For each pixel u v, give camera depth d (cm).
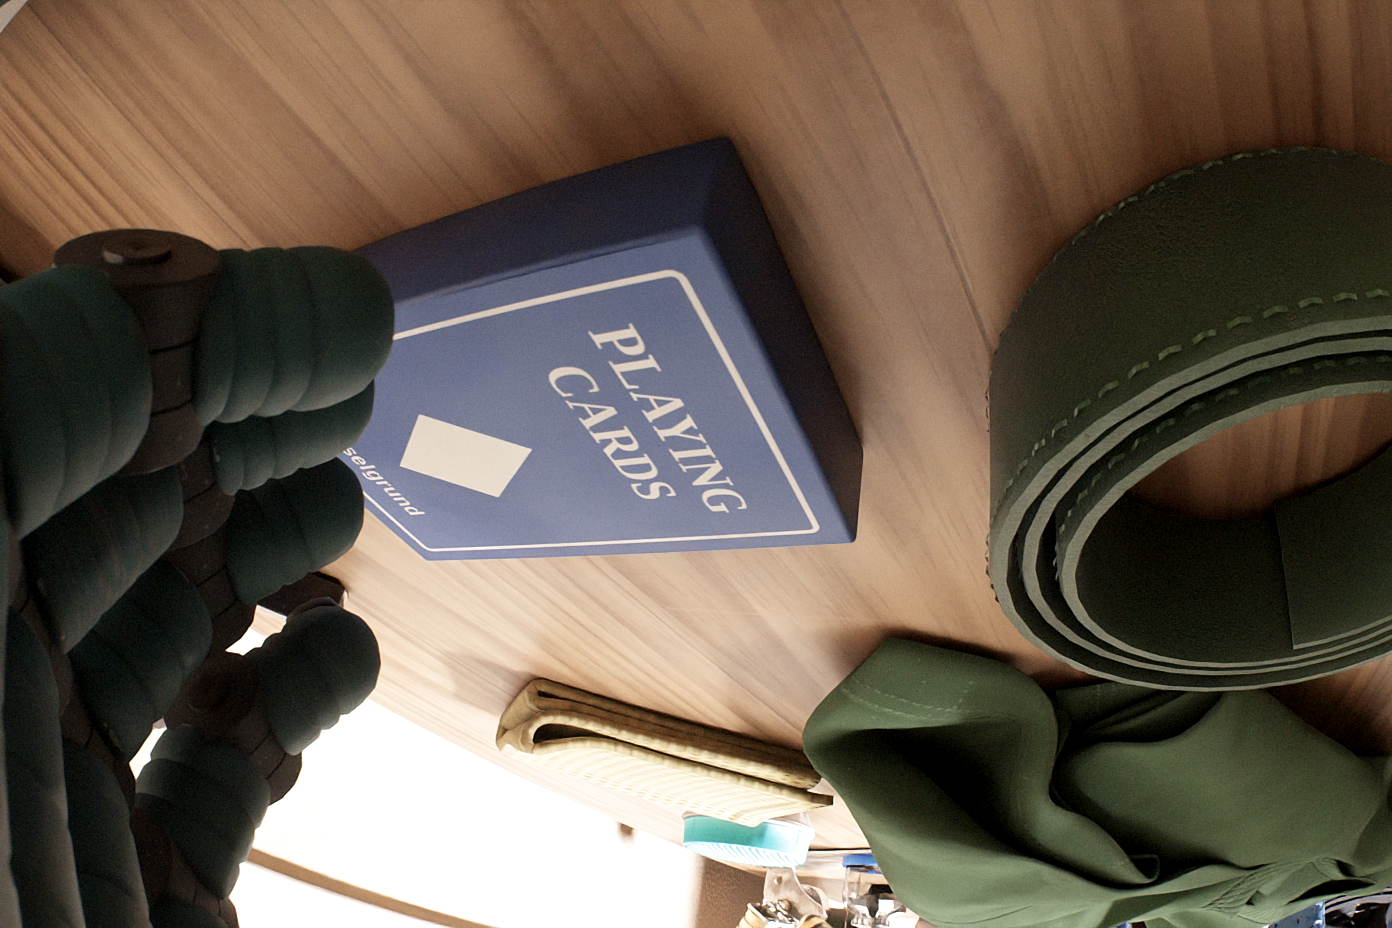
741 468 12.2
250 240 12.2
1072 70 7.9
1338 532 11.7
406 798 42.0
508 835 48.3
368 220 11.6
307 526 8.3
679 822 49.0
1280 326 6.5
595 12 8.4
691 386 10.8
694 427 11.5
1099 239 9.1
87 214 11.9
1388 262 6.1
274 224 11.9
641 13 8.3
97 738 5.5
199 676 8.1
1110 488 9.0
